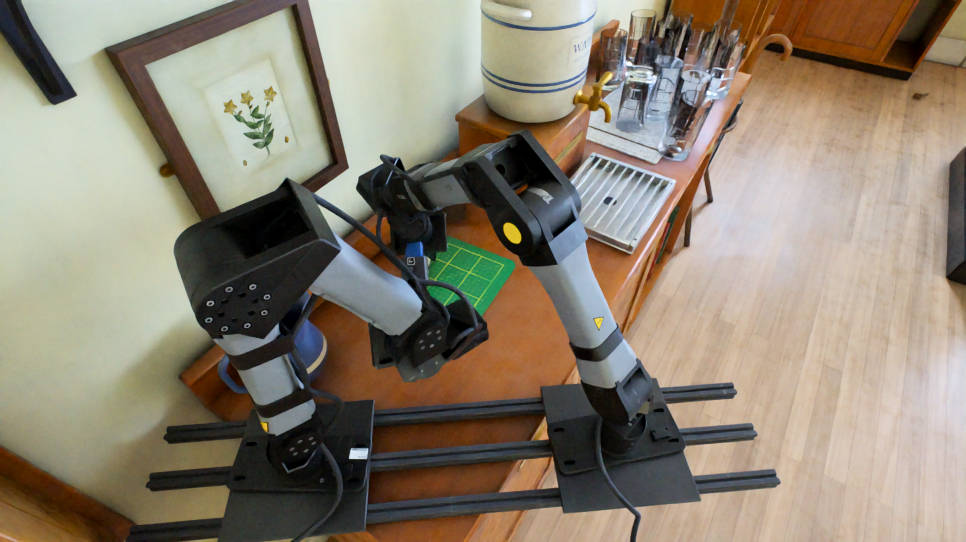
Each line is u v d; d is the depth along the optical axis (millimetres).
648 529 1465
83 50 504
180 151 609
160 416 775
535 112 975
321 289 469
